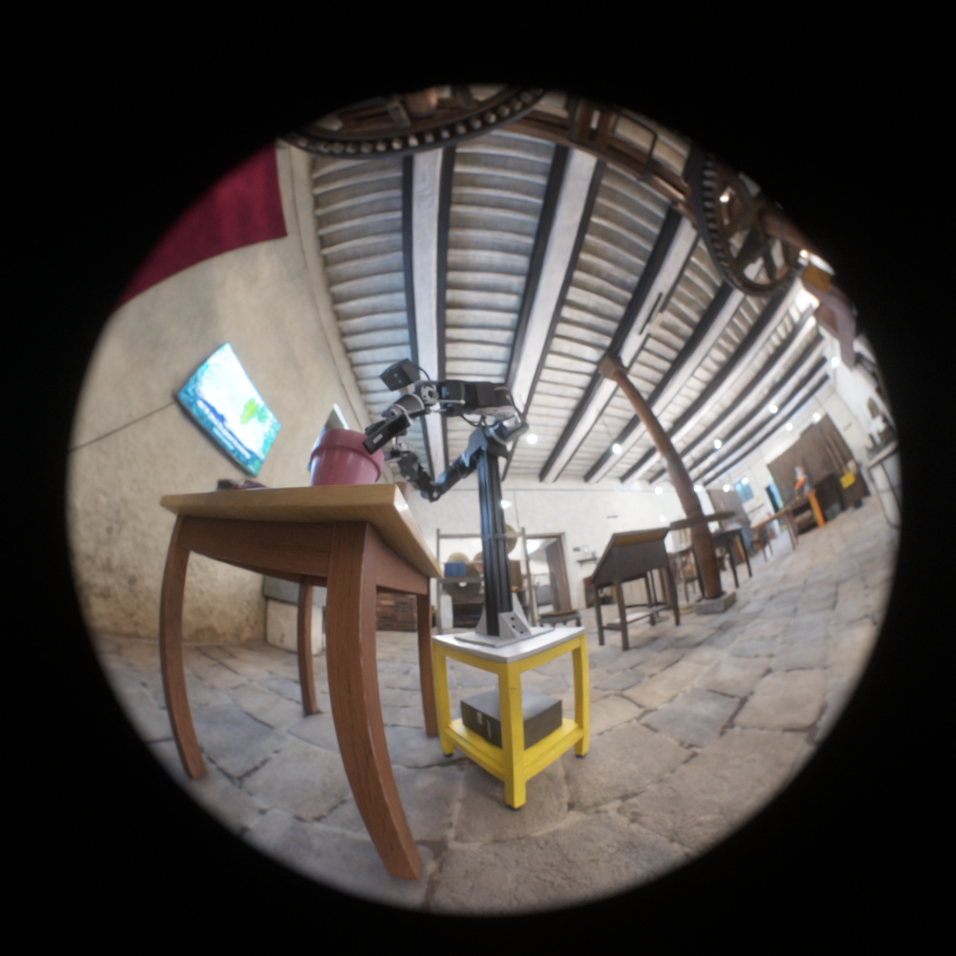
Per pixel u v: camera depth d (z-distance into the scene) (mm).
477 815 150
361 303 1957
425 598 781
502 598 593
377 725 164
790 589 501
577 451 5670
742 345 1700
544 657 410
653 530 1598
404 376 356
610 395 3506
